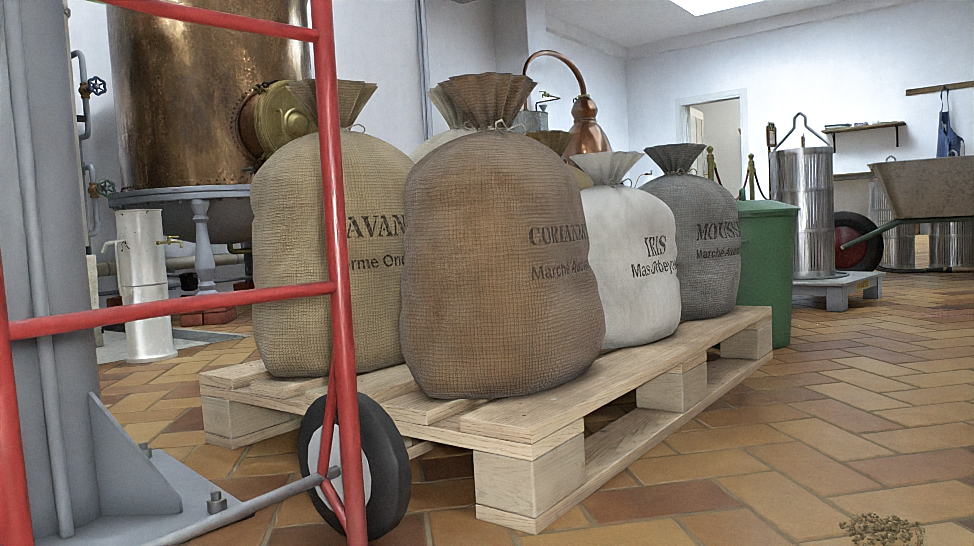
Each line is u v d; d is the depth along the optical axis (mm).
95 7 4184
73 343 944
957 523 831
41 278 883
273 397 1192
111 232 4270
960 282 3229
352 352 789
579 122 7848
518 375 994
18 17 861
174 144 3286
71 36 4073
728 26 9265
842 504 905
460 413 1023
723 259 1672
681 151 1685
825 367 1684
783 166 2950
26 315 897
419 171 1035
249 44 3372
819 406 1359
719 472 1045
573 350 1045
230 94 3328
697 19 8900
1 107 874
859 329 2168
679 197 1638
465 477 1088
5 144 878
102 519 967
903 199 3114
